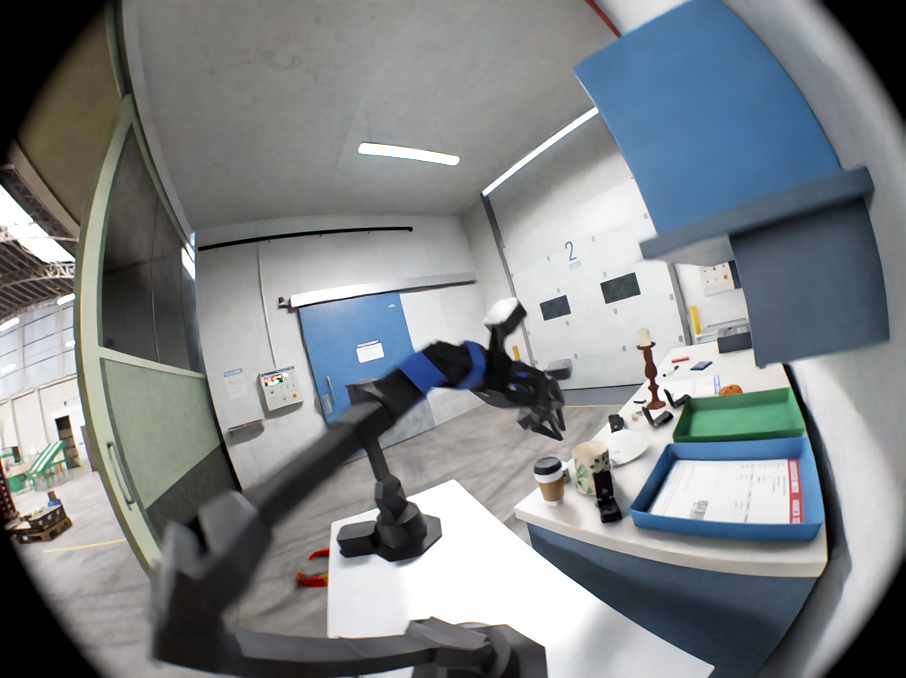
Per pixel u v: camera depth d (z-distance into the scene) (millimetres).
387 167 3713
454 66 2141
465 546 573
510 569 460
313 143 2673
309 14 1076
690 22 142
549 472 535
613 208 3442
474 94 2635
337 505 2559
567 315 4519
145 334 2248
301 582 1329
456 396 5374
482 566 490
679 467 478
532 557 478
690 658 134
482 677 185
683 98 212
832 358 241
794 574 119
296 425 3685
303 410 3788
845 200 89
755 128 158
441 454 3516
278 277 3835
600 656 207
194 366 5642
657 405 833
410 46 1762
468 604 388
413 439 4498
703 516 315
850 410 161
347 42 1509
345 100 2216
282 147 2502
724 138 195
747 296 223
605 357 4105
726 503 308
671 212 283
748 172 188
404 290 5109
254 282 3600
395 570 521
